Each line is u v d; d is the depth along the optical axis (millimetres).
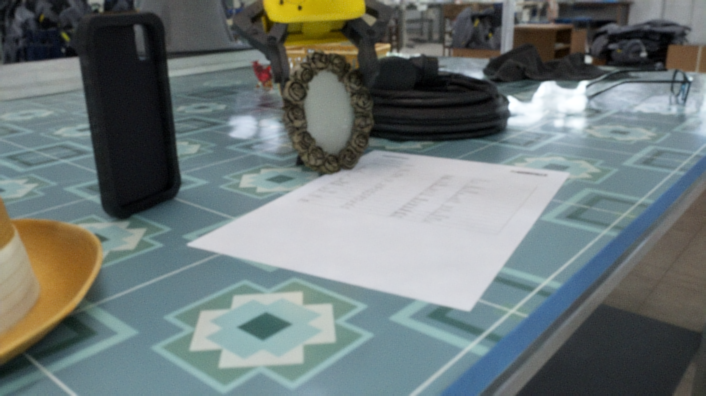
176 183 538
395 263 400
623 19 11026
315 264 402
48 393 276
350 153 607
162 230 466
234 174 605
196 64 1375
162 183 536
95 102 449
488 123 725
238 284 377
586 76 1188
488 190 539
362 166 621
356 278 381
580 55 1261
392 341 312
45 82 1131
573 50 4556
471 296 355
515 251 415
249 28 590
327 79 596
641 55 3899
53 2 5731
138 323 334
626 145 681
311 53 578
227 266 402
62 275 390
